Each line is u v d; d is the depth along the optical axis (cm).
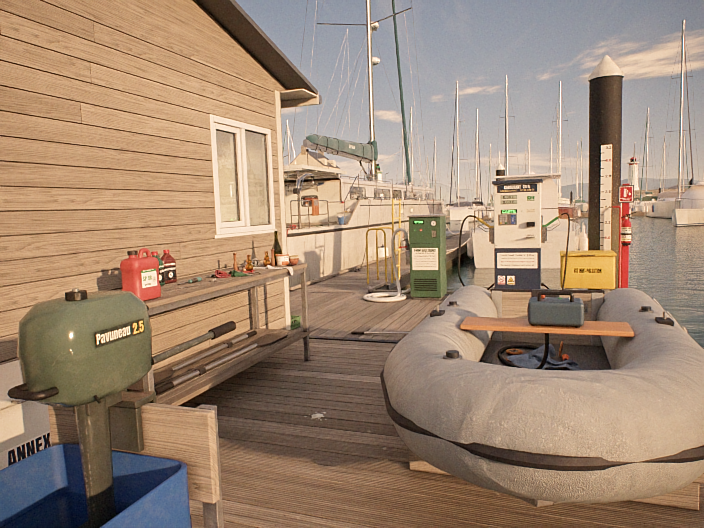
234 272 385.8
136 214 356.4
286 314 557.1
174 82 391.8
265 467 276.2
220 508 154.9
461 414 168.4
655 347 224.2
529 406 158.6
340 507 236.7
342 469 271.2
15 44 275.9
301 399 374.1
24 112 280.7
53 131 297.0
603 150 705.8
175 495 141.7
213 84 436.8
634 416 155.9
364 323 614.9
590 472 151.8
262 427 327.8
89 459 144.6
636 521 218.7
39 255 289.2
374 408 352.5
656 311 292.0
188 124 407.2
